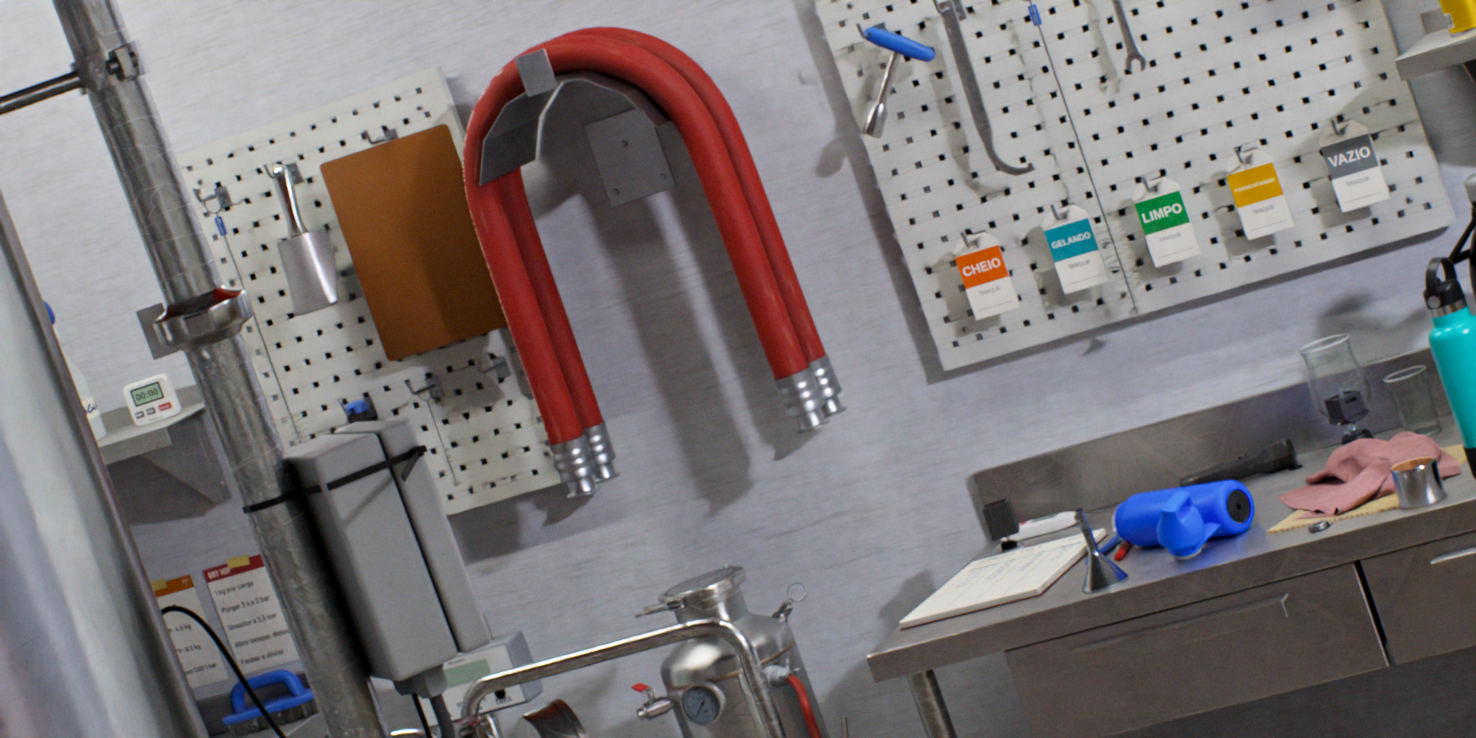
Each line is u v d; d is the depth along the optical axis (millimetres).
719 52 5872
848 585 5999
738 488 6025
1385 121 5518
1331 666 5136
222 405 2540
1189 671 5206
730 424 6005
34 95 2508
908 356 5879
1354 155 5509
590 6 5926
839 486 5966
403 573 2540
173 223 2527
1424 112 5527
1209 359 5718
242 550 6354
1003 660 5939
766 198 5831
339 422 6201
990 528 5695
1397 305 5604
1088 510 5820
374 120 6059
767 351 5778
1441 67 5280
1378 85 5510
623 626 6148
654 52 5815
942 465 5901
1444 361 5043
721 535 6053
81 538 2251
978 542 5909
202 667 6429
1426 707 5726
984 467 5878
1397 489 5074
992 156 5679
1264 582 5129
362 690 2567
